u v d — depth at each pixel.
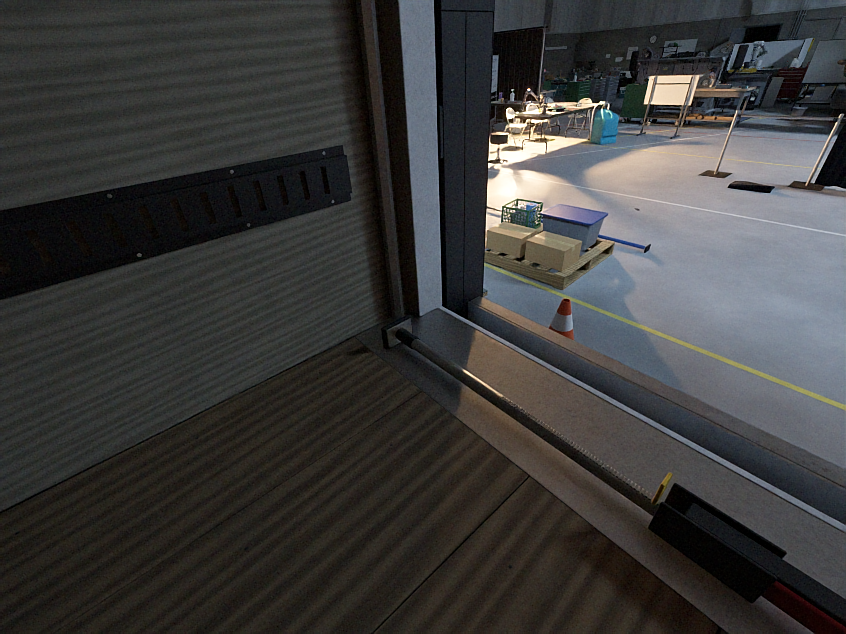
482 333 1.102
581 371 1.032
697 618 0.528
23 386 0.671
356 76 0.835
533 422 0.766
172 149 0.676
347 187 0.910
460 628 0.535
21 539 0.677
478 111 1.007
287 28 0.717
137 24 0.588
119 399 0.780
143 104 0.628
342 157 0.872
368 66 0.811
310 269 0.947
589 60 18.685
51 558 0.647
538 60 10.716
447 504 0.685
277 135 0.778
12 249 0.585
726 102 10.920
